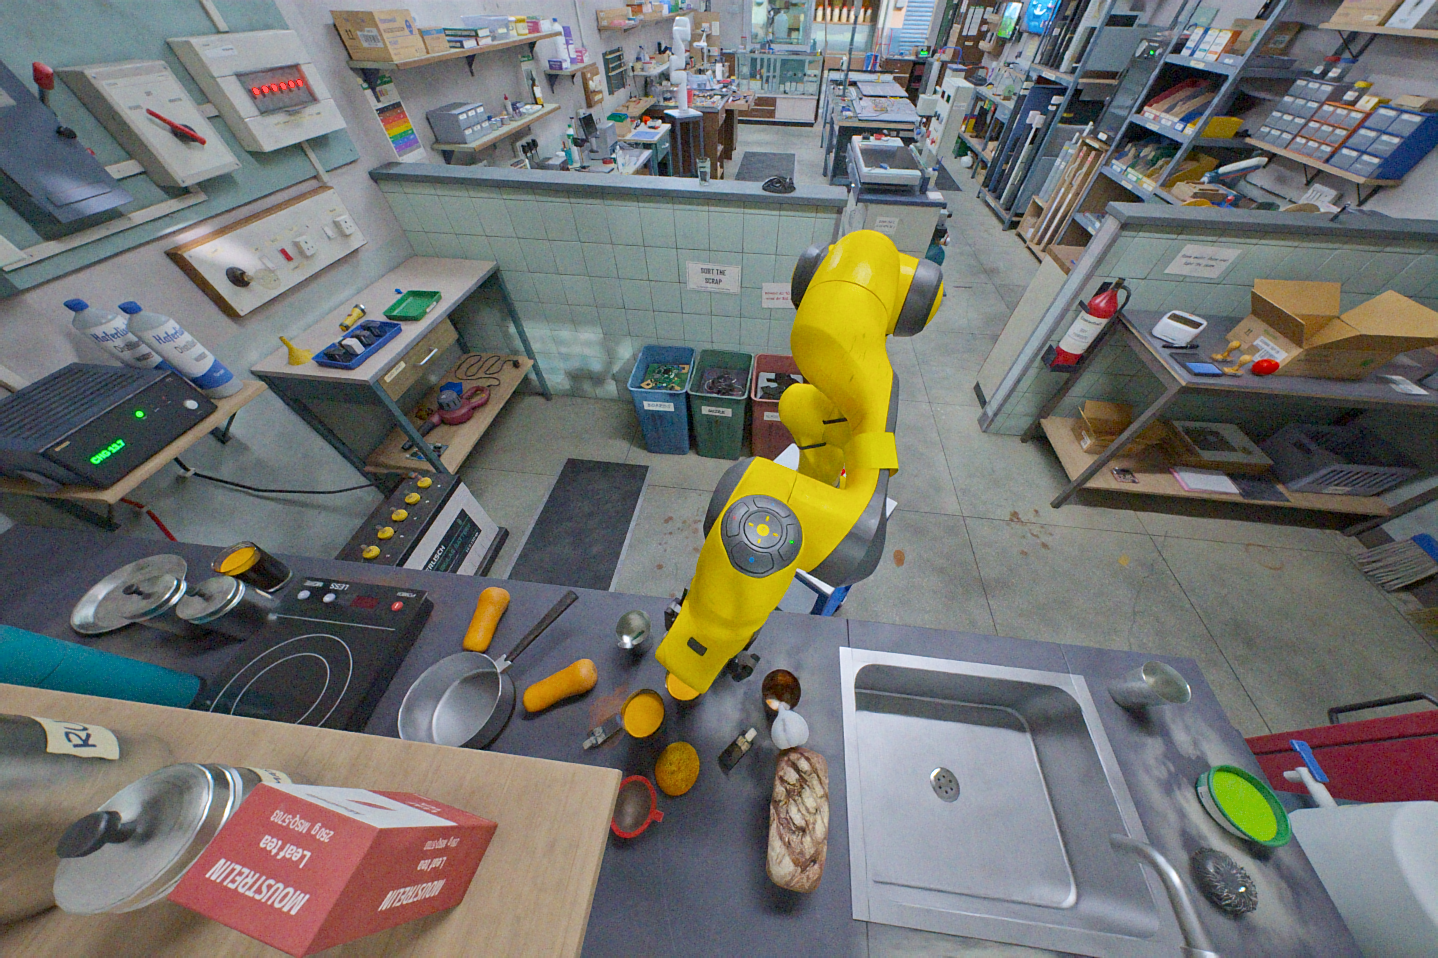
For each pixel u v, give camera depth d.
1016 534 2.021
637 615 0.802
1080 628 1.729
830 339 0.443
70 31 0.992
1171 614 1.775
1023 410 2.327
